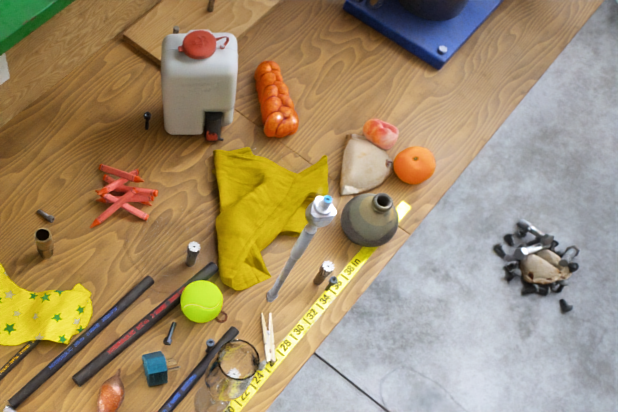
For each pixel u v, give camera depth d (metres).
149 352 0.968
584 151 2.253
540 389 1.893
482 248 2.074
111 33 1.194
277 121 1.097
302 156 1.126
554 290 1.998
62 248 1.029
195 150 1.119
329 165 1.121
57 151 1.103
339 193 1.099
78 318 0.965
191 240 1.047
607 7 2.545
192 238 1.049
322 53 1.223
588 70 2.406
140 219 1.058
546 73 2.389
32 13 0.717
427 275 2.025
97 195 1.072
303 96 1.179
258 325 0.994
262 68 1.143
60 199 1.065
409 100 1.188
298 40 1.233
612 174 2.220
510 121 2.289
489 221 2.117
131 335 0.955
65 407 0.928
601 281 2.049
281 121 1.103
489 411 1.858
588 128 2.295
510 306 1.997
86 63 1.183
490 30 1.270
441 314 1.973
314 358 1.895
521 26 1.279
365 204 1.013
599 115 2.322
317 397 1.848
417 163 1.077
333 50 1.228
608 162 2.239
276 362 0.971
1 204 1.056
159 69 1.187
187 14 1.226
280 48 1.223
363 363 1.896
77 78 1.168
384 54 1.230
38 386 0.926
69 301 0.963
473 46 1.251
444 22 1.238
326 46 1.231
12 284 0.998
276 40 1.230
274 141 1.135
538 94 2.346
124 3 1.163
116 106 1.148
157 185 1.086
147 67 1.187
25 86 1.093
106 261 1.024
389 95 1.191
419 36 1.220
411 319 1.961
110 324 0.982
